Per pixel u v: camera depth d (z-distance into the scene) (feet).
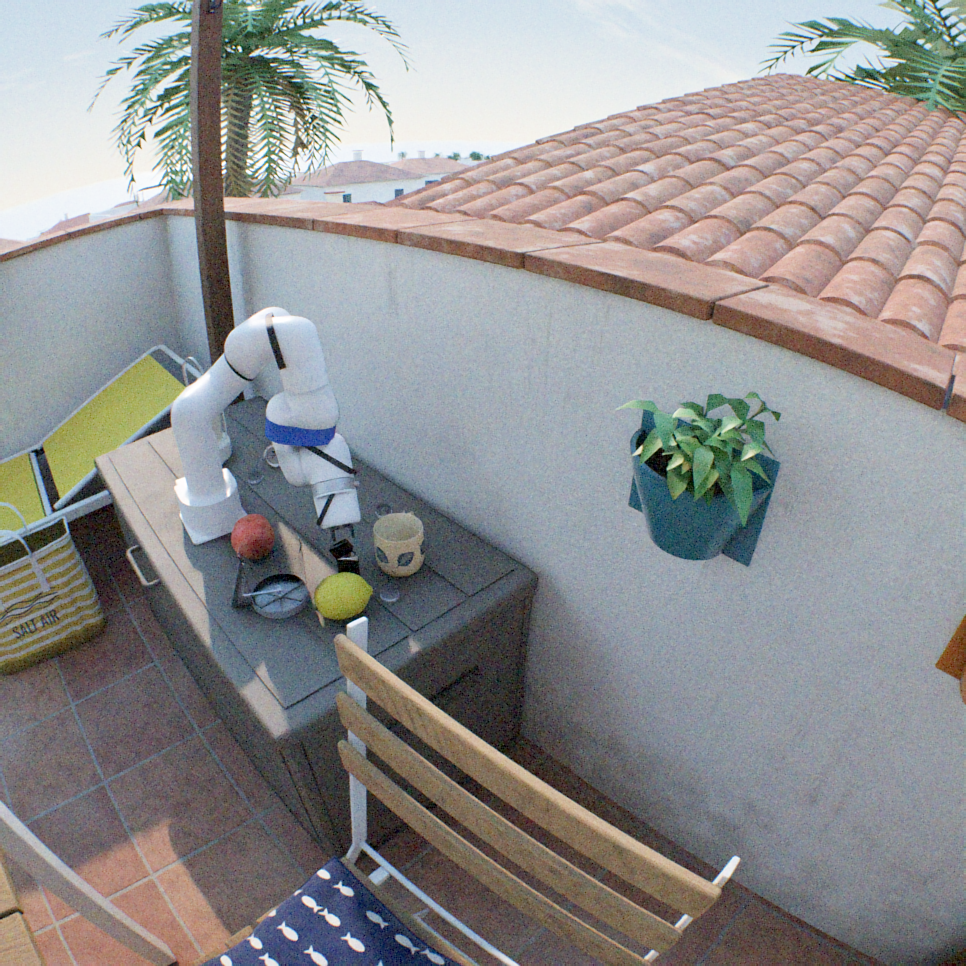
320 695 2.755
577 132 11.246
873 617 2.209
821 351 1.982
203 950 2.791
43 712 4.215
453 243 3.137
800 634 2.520
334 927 1.770
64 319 6.079
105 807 3.585
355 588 3.109
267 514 3.979
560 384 3.070
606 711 3.748
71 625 4.847
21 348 5.763
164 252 6.745
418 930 2.001
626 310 2.625
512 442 3.484
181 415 3.337
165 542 3.660
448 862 3.629
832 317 2.250
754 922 3.077
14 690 4.338
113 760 3.976
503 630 3.607
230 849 3.522
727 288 2.468
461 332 3.452
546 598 3.771
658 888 1.213
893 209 6.881
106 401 6.326
